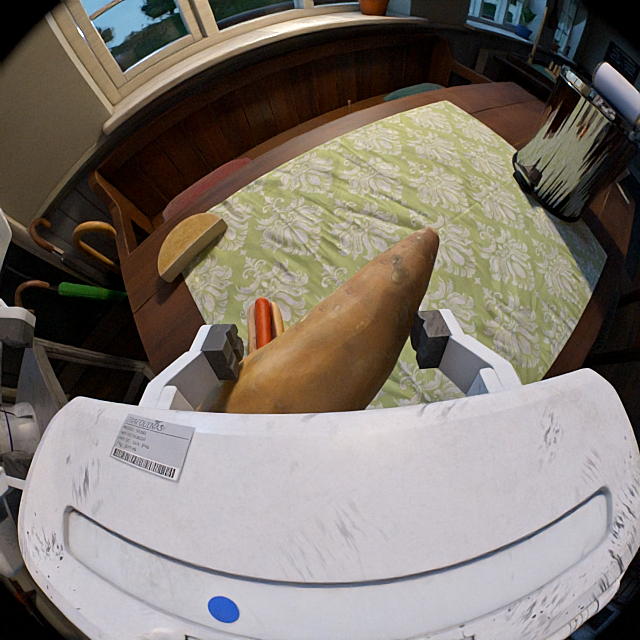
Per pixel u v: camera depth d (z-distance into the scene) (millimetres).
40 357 414
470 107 453
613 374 880
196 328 362
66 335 869
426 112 446
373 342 96
